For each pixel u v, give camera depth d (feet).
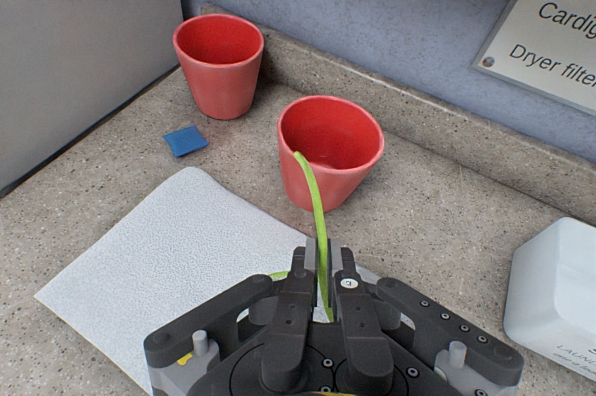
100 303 0.998
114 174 1.342
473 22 1.183
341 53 1.516
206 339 0.404
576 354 1.002
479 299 1.194
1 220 1.193
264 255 1.133
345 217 1.330
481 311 1.171
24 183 1.283
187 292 1.049
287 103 1.661
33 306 1.049
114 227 1.141
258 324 0.509
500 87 1.286
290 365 0.326
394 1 1.262
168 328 0.414
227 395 0.328
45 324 1.024
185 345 0.400
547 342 1.024
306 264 0.555
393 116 1.531
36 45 1.167
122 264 1.068
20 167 1.324
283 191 1.372
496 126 1.357
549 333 0.991
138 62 1.581
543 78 1.182
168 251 1.117
